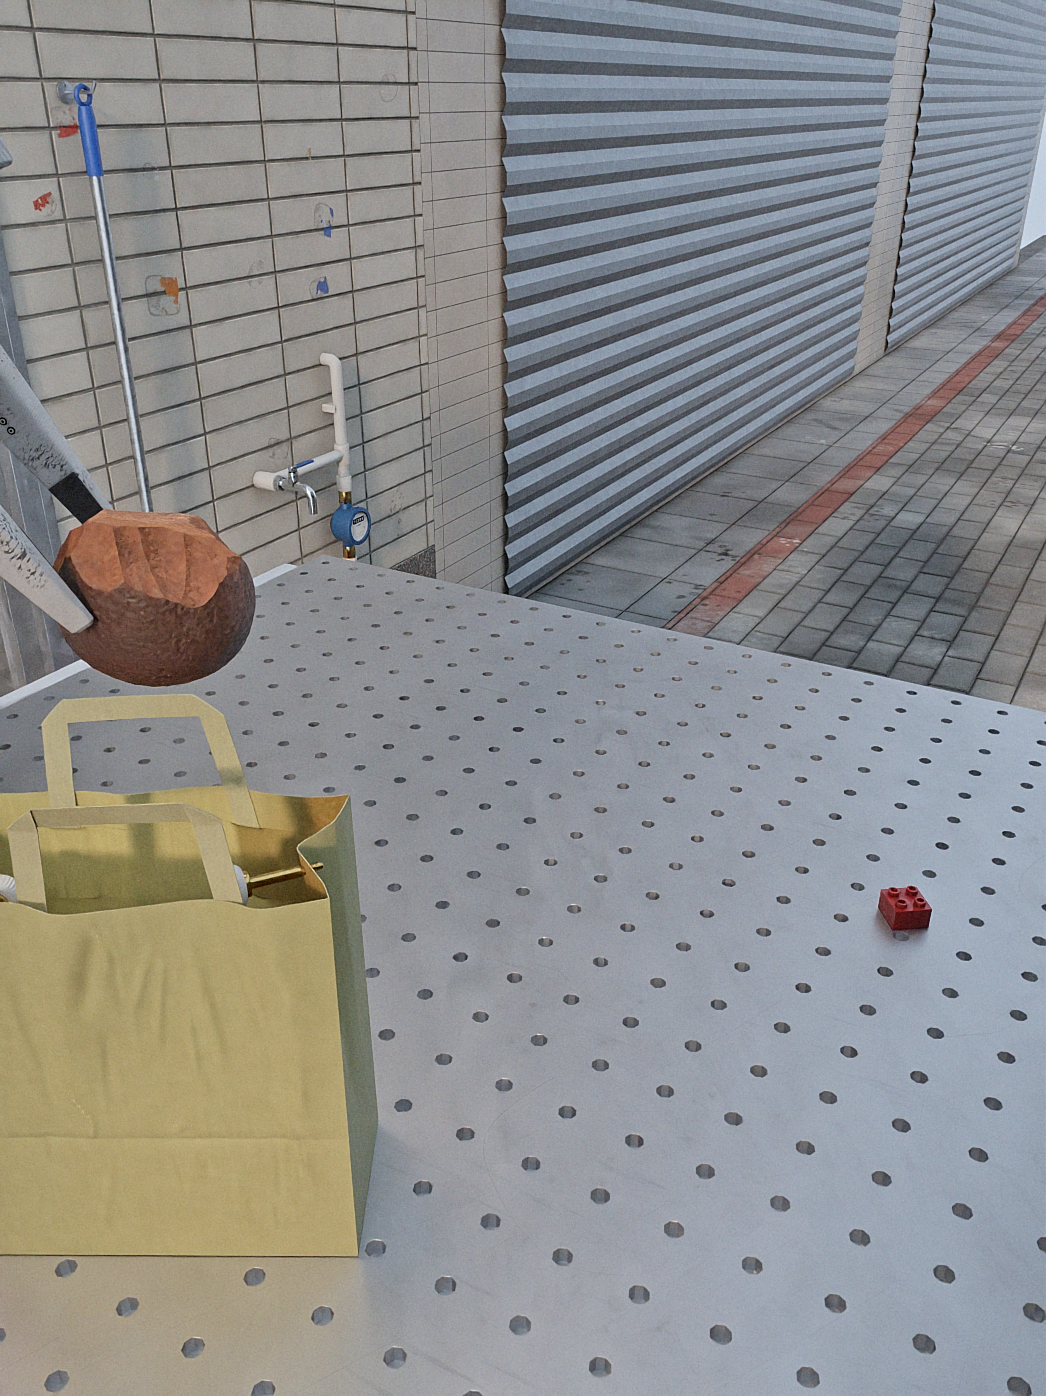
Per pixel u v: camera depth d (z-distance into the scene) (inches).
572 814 44.33
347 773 46.95
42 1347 25.49
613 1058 33.15
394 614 61.21
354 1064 27.87
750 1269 27.74
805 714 51.50
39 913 22.45
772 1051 33.41
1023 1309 26.51
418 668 55.49
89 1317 26.11
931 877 41.30
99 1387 24.71
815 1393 24.63
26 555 18.84
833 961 36.87
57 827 26.69
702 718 51.14
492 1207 28.72
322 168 92.99
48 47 69.99
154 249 80.36
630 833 43.20
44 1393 24.59
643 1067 32.85
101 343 78.32
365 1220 28.38
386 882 40.49
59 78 71.20
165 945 23.10
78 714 25.59
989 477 186.64
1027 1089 32.16
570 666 55.73
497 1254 27.56
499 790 45.83
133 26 74.77
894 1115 31.33
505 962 36.79
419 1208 28.68
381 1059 33.09
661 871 41.10
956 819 44.25
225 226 85.52
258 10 83.47
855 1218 28.46
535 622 60.33
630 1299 26.54
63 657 81.30
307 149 91.04
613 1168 29.76
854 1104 31.67
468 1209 28.66
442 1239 27.91
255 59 84.44
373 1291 26.70
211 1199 26.62
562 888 40.21
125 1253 27.45
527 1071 32.70
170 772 46.98
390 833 43.16
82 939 22.69
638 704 52.29
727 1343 26.11
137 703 25.46
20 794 26.22
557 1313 26.23
